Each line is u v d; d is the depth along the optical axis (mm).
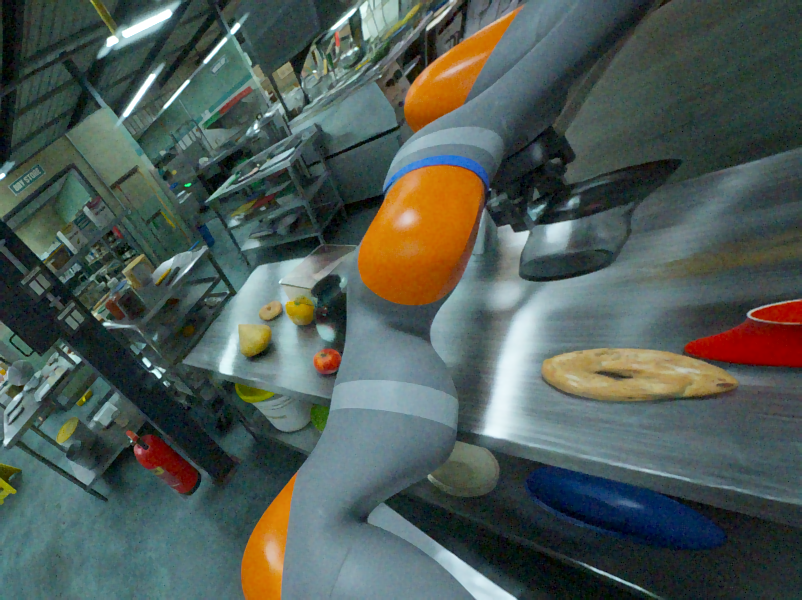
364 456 257
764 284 344
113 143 3298
